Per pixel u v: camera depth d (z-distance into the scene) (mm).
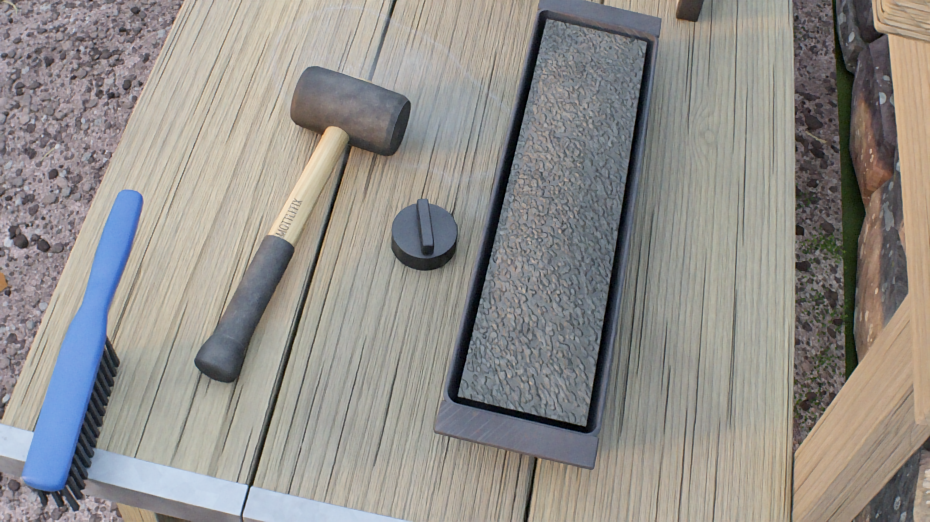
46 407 869
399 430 961
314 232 1067
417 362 1000
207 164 1100
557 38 1166
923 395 657
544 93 1111
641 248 1093
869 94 2264
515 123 1103
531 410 921
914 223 729
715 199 1136
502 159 1060
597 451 967
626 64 1149
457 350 942
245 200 1080
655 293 1065
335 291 1033
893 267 1971
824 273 2176
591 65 1138
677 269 1083
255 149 1116
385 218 1084
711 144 1177
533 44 1159
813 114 2413
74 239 2054
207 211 1069
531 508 933
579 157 1062
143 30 2366
